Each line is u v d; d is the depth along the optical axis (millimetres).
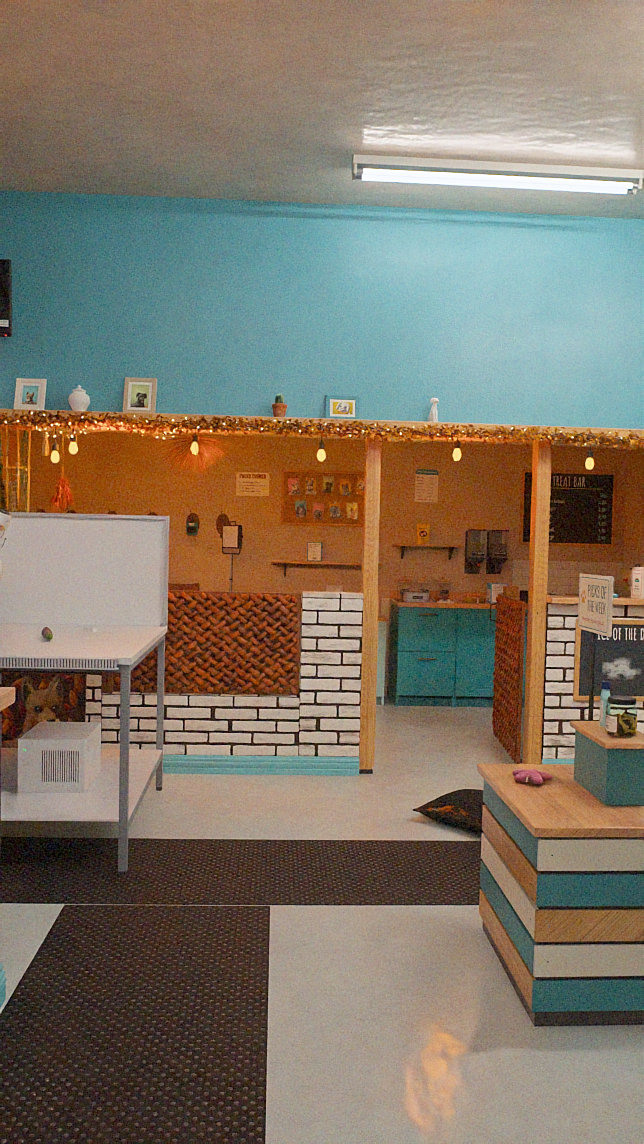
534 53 3497
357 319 5171
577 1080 2269
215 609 5187
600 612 2966
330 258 5149
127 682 3561
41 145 4439
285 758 5236
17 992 2637
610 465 8090
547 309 5229
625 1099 2191
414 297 5184
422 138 4272
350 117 4078
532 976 2537
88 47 3530
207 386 5138
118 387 5111
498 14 3243
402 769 5423
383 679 7530
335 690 5249
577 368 5251
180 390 5131
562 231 5216
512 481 8047
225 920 3190
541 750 5356
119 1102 2131
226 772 5208
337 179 4788
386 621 8027
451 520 8030
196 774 5187
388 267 5169
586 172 4533
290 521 7940
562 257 5222
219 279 5119
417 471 7995
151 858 3792
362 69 3655
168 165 4654
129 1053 2339
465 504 8031
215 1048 2375
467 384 5219
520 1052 2393
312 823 4335
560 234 5216
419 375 5202
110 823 4252
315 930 3132
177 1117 2081
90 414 4961
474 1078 2270
